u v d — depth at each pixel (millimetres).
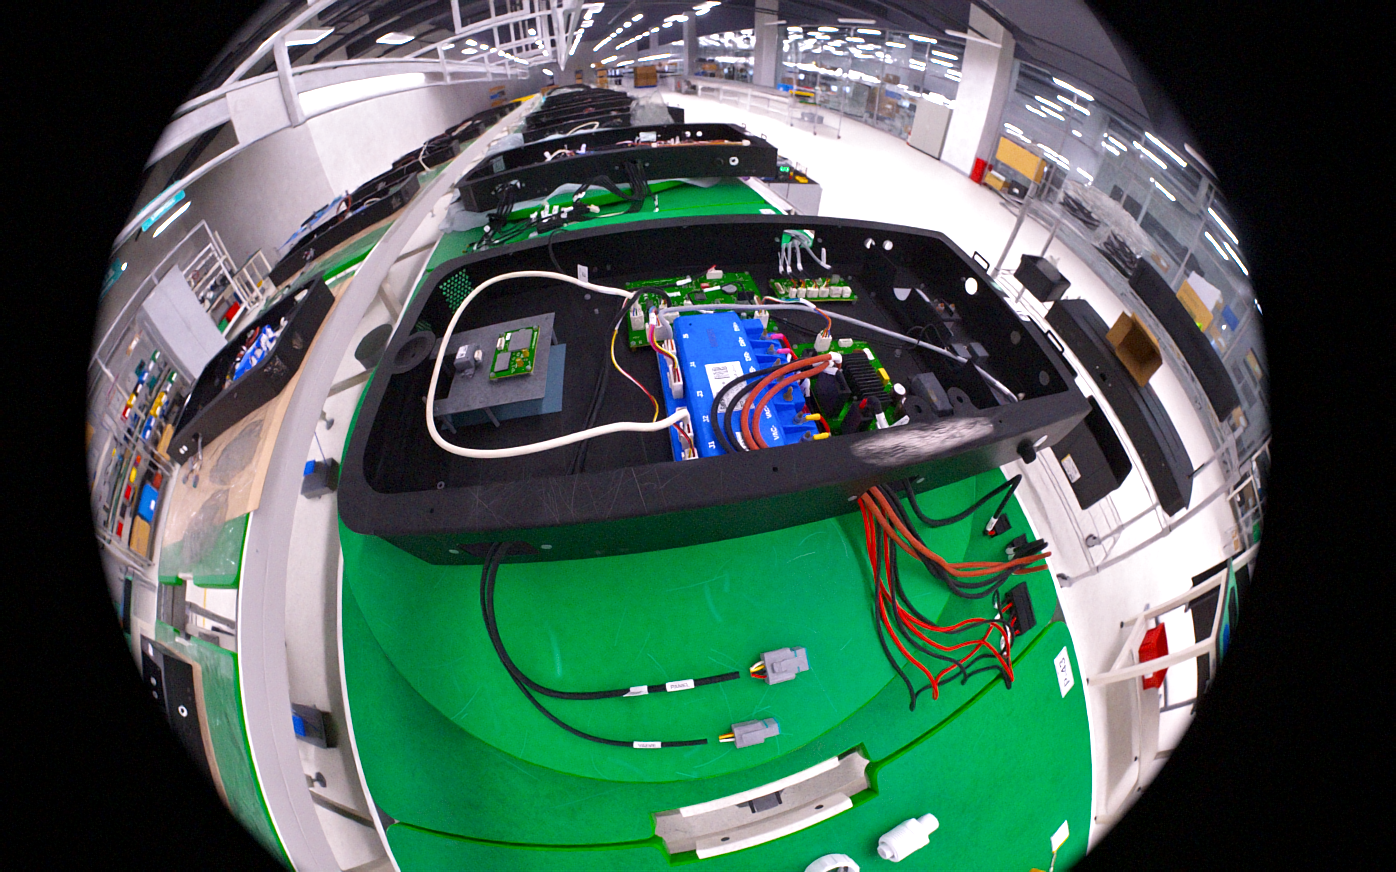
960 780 177
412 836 136
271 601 342
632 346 458
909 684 230
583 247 520
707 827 611
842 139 5067
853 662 257
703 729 233
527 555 295
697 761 215
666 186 887
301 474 549
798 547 324
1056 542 1002
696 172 864
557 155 1078
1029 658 242
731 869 160
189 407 461
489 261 500
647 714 241
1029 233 3368
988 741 196
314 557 1043
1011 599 286
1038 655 240
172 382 1223
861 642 266
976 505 323
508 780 217
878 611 274
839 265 597
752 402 339
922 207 3047
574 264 542
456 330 519
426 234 2839
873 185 3303
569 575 313
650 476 260
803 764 231
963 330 505
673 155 813
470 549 322
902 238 555
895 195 3172
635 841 190
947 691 250
